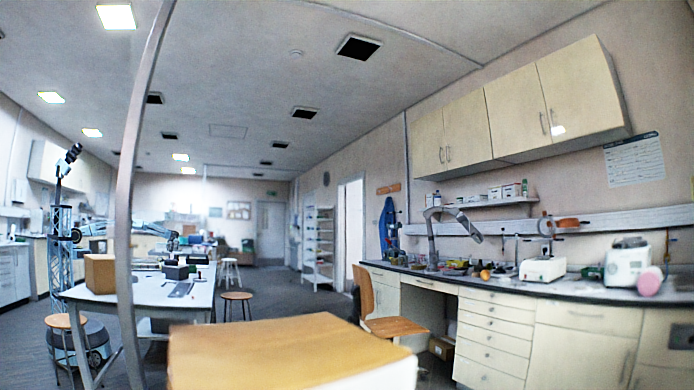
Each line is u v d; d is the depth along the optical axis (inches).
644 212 41.17
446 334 101.97
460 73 99.74
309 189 278.96
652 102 39.14
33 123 99.23
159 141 176.63
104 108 112.47
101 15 51.27
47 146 107.84
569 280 51.42
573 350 37.60
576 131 51.40
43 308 79.11
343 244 207.89
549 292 45.03
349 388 27.68
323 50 88.70
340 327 45.05
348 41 81.68
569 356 38.01
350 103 132.21
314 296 189.31
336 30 77.96
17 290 68.27
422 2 63.93
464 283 66.72
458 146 88.74
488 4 60.62
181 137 172.02
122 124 137.45
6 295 58.98
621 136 46.07
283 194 351.97
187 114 135.36
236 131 167.52
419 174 107.25
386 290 100.94
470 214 97.98
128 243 42.91
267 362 30.50
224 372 26.45
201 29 71.22
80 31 55.17
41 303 83.36
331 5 66.70
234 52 86.10
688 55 26.95
